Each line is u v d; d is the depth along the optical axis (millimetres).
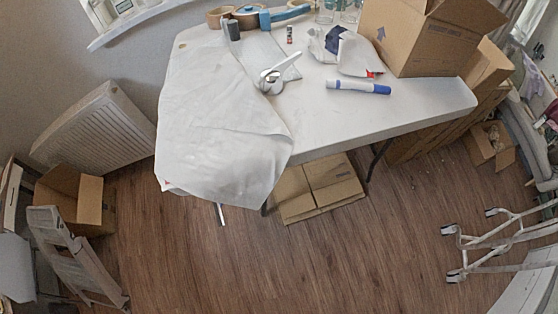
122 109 610
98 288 541
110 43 435
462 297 649
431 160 1041
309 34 386
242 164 274
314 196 915
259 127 295
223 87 338
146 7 408
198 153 283
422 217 897
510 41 757
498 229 562
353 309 728
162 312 711
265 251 872
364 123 301
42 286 445
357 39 345
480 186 938
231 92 329
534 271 373
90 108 508
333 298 761
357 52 354
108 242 862
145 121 796
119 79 589
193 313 726
